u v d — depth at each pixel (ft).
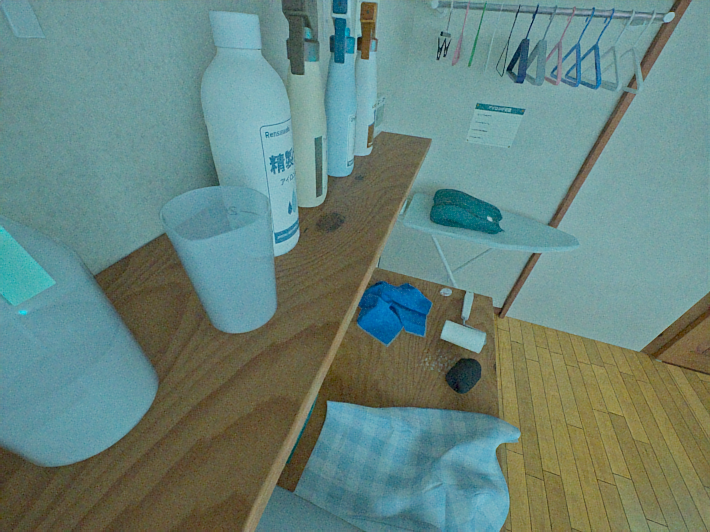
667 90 3.650
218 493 0.487
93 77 0.752
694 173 4.035
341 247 1.063
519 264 5.652
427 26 4.016
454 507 1.536
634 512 3.848
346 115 1.376
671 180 4.159
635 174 4.249
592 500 3.919
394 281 3.135
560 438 4.514
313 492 1.653
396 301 2.812
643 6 3.322
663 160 4.058
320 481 1.696
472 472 1.730
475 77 4.176
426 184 5.310
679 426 4.790
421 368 2.331
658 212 4.434
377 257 1.067
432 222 4.341
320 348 0.720
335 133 1.418
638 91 2.702
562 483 4.051
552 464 4.224
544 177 4.642
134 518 0.456
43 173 0.706
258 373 0.658
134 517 0.457
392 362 2.356
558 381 5.286
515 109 4.241
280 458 0.537
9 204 0.663
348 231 1.152
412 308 2.787
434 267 6.324
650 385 5.350
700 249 4.545
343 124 1.395
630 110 3.864
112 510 0.461
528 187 4.801
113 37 0.772
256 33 0.671
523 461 4.229
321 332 0.759
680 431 4.727
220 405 0.598
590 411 4.886
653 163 4.111
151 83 0.893
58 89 0.694
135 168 0.912
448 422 2.005
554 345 5.923
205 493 0.485
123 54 0.803
